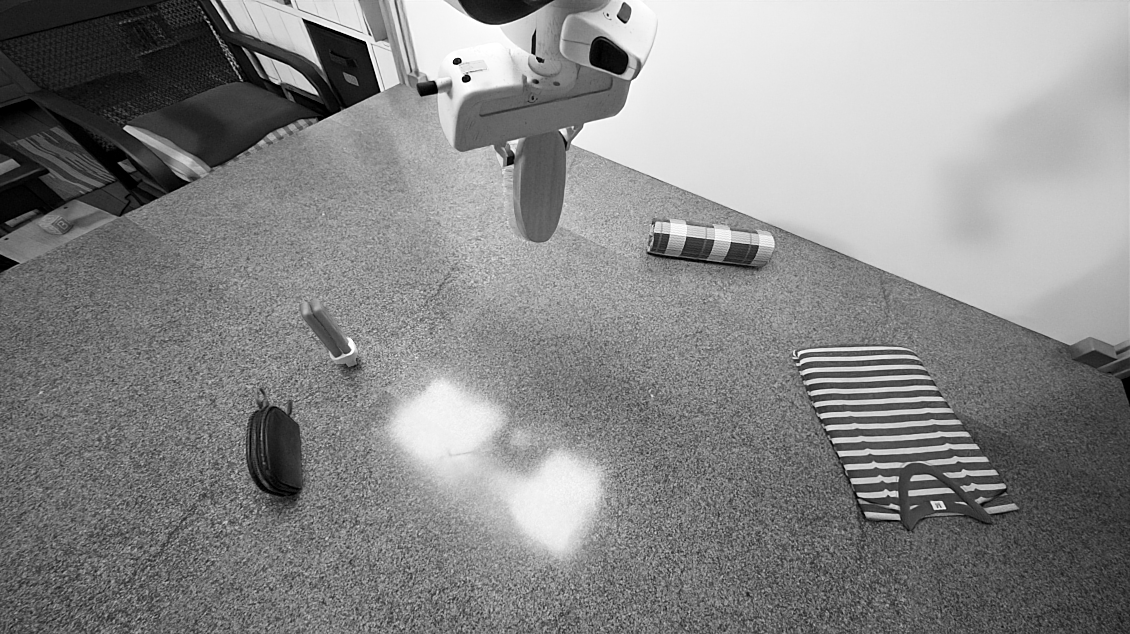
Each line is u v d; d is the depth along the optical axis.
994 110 0.607
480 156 0.983
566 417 0.604
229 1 1.643
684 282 0.789
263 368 0.610
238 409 0.570
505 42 0.946
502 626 0.451
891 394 0.661
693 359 0.684
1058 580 0.527
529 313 0.713
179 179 1.344
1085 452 0.641
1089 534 0.565
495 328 0.688
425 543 0.493
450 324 0.685
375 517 0.505
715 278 0.802
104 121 1.266
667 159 0.939
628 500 0.541
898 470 0.590
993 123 0.618
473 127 0.366
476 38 0.978
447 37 1.019
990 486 0.580
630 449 0.583
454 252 0.786
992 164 0.651
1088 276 0.687
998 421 0.661
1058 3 0.512
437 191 0.891
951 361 0.727
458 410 0.596
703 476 0.569
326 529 0.493
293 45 1.638
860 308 0.787
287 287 0.703
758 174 0.855
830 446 0.611
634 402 0.628
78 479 0.502
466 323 0.689
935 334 0.763
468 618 0.453
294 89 1.843
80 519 0.478
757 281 0.807
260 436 0.465
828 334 0.741
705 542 0.519
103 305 0.652
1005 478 0.604
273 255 0.743
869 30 0.617
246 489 0.511
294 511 0.501
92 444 0.528
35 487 0.494
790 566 0.511
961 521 0.561
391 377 0.619
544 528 0.513
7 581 0.439
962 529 0.555
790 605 0.486
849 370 0.681
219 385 0.589
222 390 0.585
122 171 1.559
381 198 0.862
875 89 0.662
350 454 0.547
